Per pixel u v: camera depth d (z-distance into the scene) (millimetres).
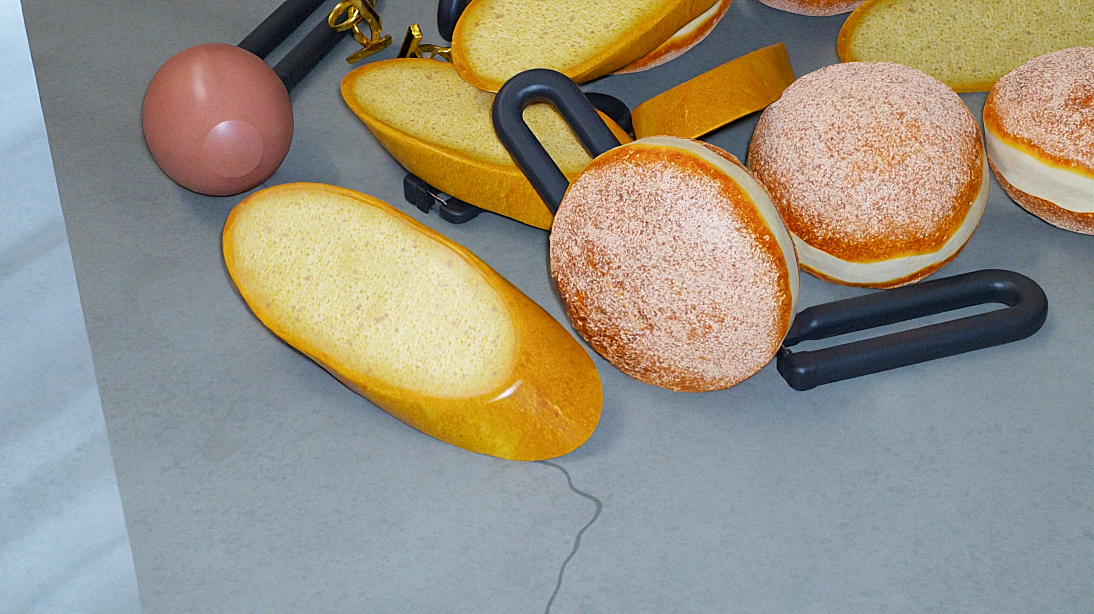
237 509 715
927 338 759
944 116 781
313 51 941
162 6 999
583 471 725
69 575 692
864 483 715
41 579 691
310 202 773
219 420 753
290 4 973
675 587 678
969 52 897
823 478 718
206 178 835
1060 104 798
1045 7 887
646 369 747
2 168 890
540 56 855
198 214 858
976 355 768
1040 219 835
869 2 877
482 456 733
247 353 783
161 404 761
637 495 714
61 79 948
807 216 781
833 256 782
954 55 898
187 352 785
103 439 747
